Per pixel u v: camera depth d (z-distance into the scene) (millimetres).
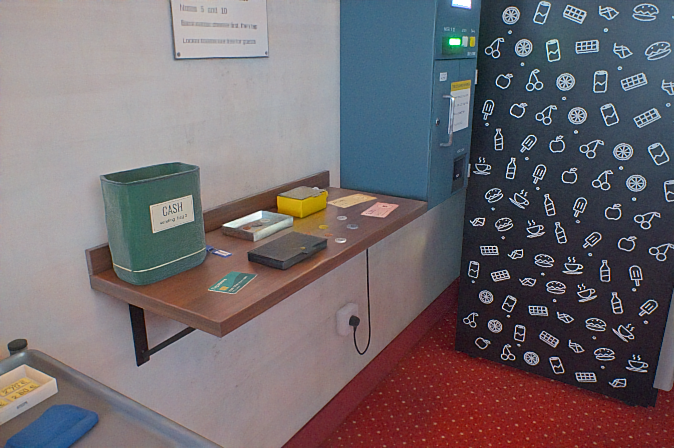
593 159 1871
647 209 1820
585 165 1890
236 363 1416
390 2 1458
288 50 1385
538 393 2138
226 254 1086
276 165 1421
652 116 1742
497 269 2173
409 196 1582
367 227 1257
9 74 828
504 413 2022
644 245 1854
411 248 2294
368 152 1619
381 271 2078
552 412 2027
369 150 1615
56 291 952
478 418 1995
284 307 1561
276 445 1647
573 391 2150
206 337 1302
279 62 1362
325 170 1614
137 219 911
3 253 864
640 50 1712
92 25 928
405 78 1492
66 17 887
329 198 1500
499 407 2056
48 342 956
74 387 763
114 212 924
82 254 984
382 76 1528
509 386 2183
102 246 1000
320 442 1865
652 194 1800
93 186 980
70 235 957
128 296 945
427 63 1446
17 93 842
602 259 1942
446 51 1466
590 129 1851
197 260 1031
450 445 1860
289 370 1640
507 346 2238
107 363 1070
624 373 2006
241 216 1313
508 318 2203
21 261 891
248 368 1464
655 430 1930
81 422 675
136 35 1003
